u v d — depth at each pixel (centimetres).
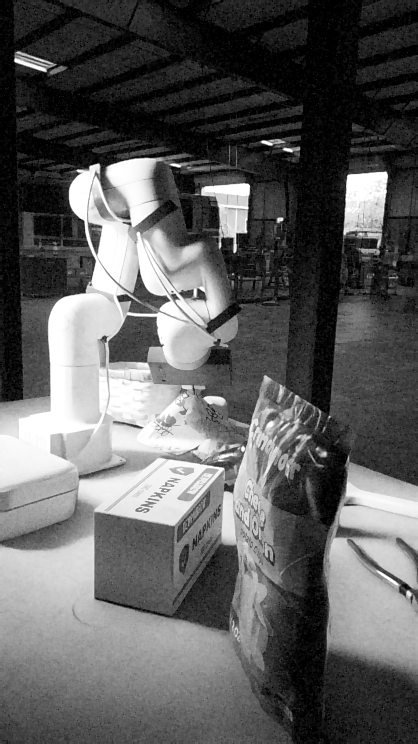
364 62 1422.8
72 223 2376.3
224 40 1314.5
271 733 47.5
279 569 44.9
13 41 314.6
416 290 1562.3
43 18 1390.6
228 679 53.2
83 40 1495.0
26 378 499.2
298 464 43.5
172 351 93.2
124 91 1874.5
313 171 157.4
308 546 43.0
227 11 1247.3
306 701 44.3
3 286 333.8
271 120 2024.1
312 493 41.7
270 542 45.4
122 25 1161.7
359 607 64.7
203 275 90.5
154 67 1599.8
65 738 46.3
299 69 1463.8
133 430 123.2
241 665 55.1
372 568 71.3
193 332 90.3
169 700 50.5
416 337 834.8
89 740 46.2
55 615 61.4
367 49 1363.3
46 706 49.4
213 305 90.9
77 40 1499.6
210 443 111.3
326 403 171.1
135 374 119.0
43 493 78.1
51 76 1751.7
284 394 52.0
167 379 105.2
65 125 2405.1
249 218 2871.3
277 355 652.0
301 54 1390.8
